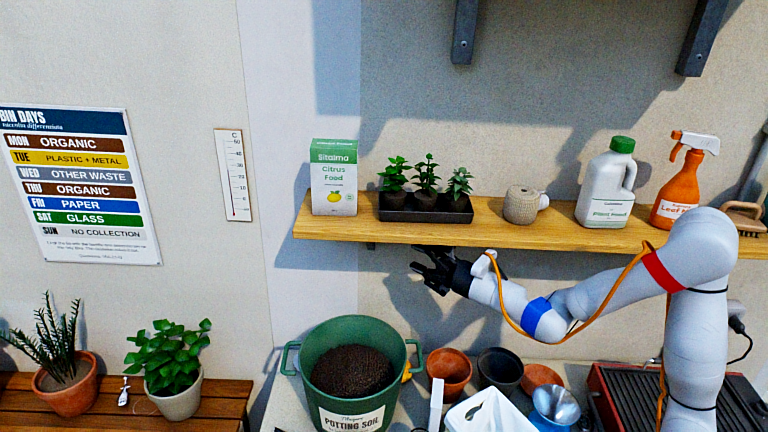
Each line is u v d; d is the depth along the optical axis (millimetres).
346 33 954
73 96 1022
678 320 775
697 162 963
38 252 1229
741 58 975
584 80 999
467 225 1014
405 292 1289
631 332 1359
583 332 1360
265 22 945
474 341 1380
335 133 1061
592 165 986
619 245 979
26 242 1213
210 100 1025
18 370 1450
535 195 1001
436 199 1021
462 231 993
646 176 1111
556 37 956
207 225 1185
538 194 1010
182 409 1282
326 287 1282
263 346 1394
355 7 930
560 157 1088
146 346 1218
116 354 1413
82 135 1060
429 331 1361
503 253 1223
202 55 978
